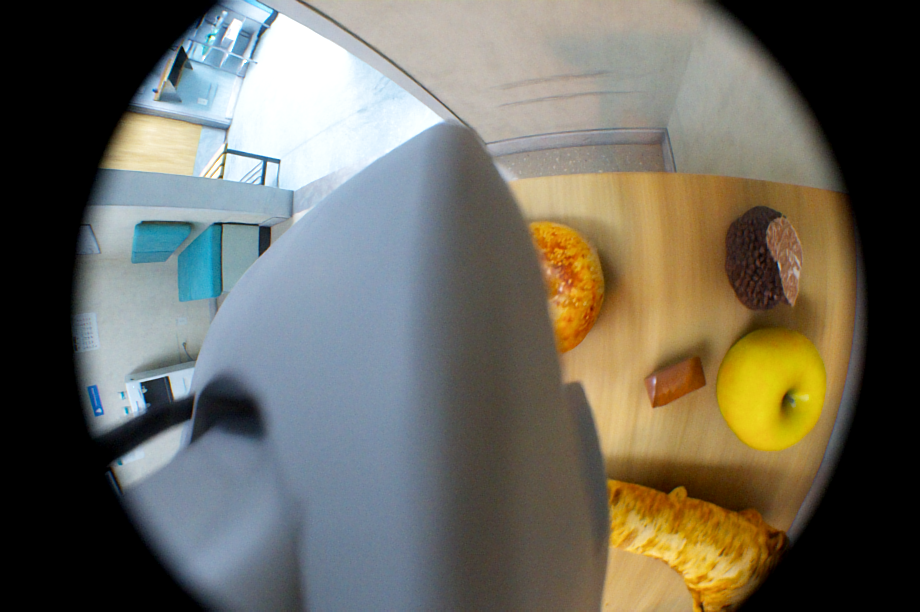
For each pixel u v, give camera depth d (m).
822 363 0.078
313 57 1.343
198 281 1.316
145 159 1.282
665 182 0.158
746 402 0.106
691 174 0.149
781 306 0.127
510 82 0.517
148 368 1.470
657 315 0.173
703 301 0.157
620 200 0.174
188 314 1.889
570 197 0.189
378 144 1.148
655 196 0.163
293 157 1.434
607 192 0.177
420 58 0.421
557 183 0.191
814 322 0.112
